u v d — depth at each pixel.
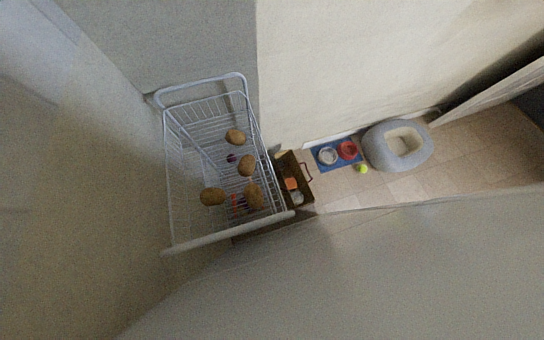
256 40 0.389
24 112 0.168
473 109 1.124
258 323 0.113
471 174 1.085
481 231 0.134
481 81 1.048
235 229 0.257
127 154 0.309
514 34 0.668
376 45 0.510
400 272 0.118
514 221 0.131
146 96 0.435
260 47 0.408
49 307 0.145
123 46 0.317
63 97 0.214
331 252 0.216
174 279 0.338
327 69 0.547
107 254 0.214
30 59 0.186
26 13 0.194
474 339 0.059
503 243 0.108
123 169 0.288
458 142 1.188
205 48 0.370
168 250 0.247
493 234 0.124
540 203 0.146
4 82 0.158
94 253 0.198
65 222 0.178
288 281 0.169
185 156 0.616
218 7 0.308
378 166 1.058
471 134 1.214
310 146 1.176
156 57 0.355
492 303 0.070
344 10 0.382
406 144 1.125
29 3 0.200
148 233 0.304
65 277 0.163
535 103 1.332
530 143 1.176
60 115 0.204
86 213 0.203
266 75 0.496
